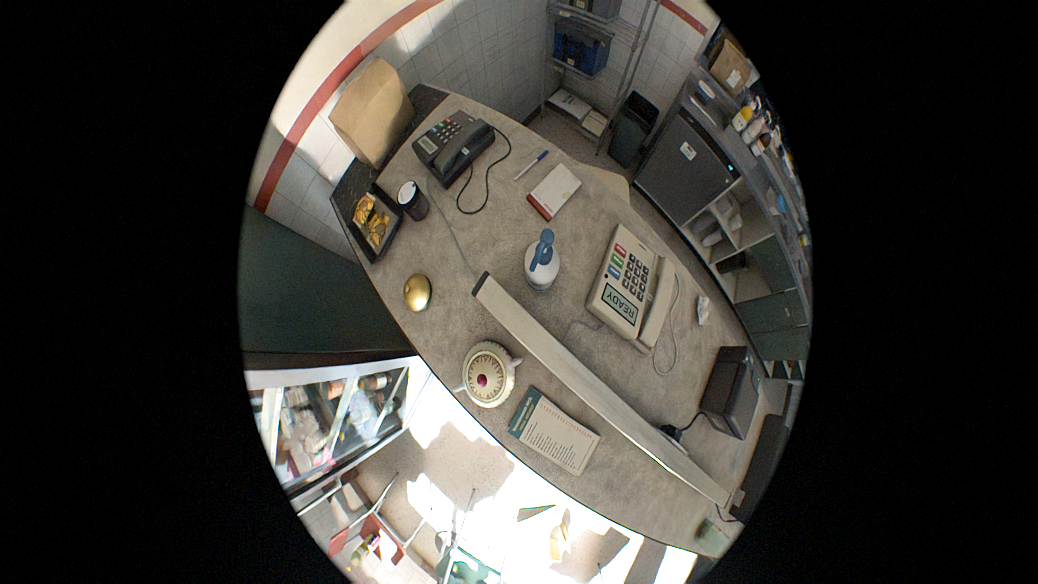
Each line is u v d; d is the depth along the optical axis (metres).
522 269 0.464
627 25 0.753
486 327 0.442
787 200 0.550
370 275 0.469
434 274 0.465
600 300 0.384
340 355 0.369
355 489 1.025
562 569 0.986
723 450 0.349
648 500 0.348
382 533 0.658
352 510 0.840
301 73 0.185
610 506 0.354
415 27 0.433
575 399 0.411
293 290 0.302
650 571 0.883
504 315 0.342
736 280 1.288
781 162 0.497
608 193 0.499
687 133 0.818
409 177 0.522
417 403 1.069
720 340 0.418
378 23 0.308
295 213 0.401
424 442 1.226
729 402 0.286
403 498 1.116
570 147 1.648
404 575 0.719
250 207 0.188
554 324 0.441
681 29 0.560
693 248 1.424
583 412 0.405
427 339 0.438
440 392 1.300
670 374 0.411
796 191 0.462
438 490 1.151
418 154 0.472
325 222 0.566
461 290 0.457
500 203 0.495
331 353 0.345
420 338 0.438
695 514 0.314
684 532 0.303
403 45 0.451
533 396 0.397
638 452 0.379
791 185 0.464
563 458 0.371
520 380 0.421
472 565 0.654
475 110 0.566
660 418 0.392
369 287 0.804
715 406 0.325
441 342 0.436
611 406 0.311
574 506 1.125
